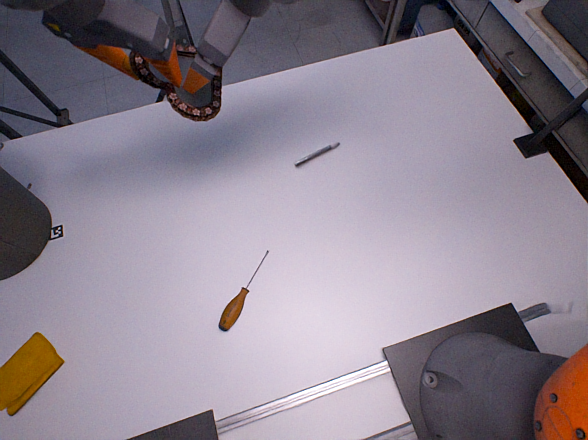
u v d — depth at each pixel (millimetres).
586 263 705
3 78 1985
